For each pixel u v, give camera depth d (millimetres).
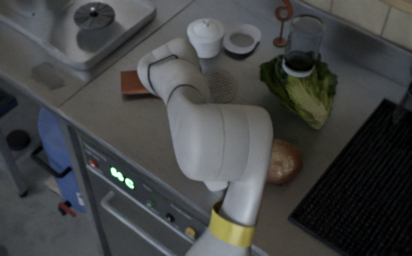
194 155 624
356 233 1130
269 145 646
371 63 1414
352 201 1177
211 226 703
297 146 1276
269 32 1522
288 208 1174
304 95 1296
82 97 1378
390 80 1404
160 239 1466
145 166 1246
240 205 676
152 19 1549
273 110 1346
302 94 1298
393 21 1314
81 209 2084
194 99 750
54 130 1879
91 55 1462
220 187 1073
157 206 1332
